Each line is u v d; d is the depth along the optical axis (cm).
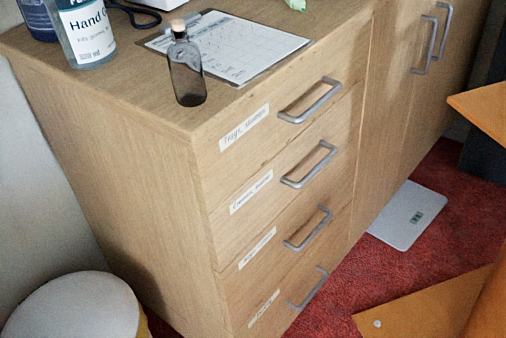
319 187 90.3
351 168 100.5
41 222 100.0
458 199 154.8
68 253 109.7
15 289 101.6
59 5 57.0
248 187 68.3
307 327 124.3
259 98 58.4
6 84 82.2
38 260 103.4
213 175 59.9
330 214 91.0
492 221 146.6
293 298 104.4
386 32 86.0
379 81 93.1
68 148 85.4
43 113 83.2
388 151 117.3
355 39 76.9
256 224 75.2
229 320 82.2
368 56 84.4
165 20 74.7
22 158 90.4
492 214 148.7
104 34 62.3
